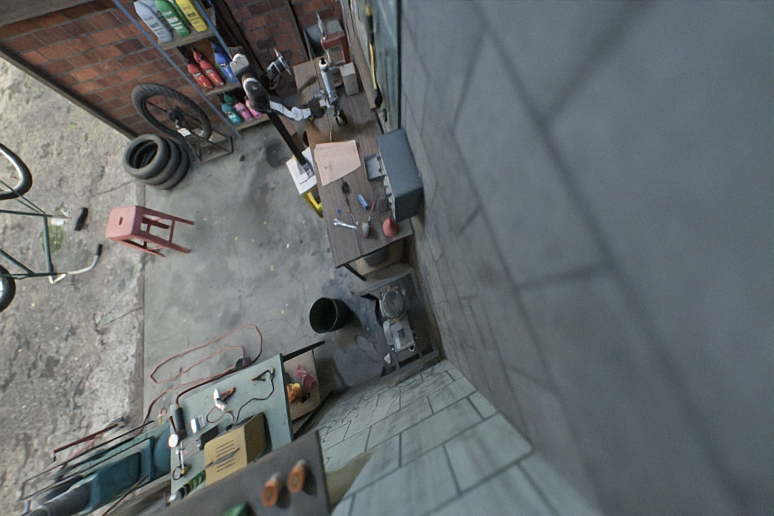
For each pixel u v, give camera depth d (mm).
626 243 184
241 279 2008
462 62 346
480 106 331
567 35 186
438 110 486
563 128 212
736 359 140
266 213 2172
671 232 154
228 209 2182
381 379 1254
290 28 2018
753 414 139
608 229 196
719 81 118
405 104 740
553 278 280
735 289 132
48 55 1593
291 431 1092
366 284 1998
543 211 264
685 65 128
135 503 1435
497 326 485
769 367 127
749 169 116
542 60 214
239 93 2297
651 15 136
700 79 124
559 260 260
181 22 1518
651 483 221
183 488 927
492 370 592
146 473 1177
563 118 209
